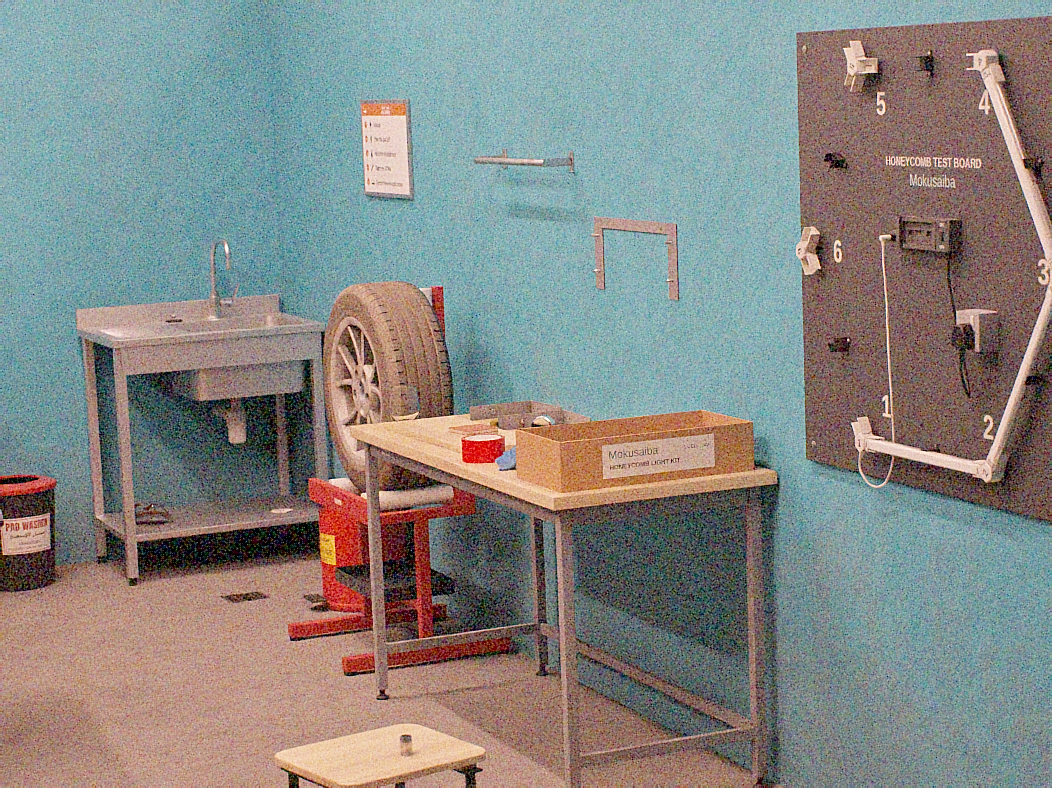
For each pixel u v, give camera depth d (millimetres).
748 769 5998
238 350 8570
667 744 5710
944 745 5162
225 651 7475
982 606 4979
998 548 4907
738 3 5702
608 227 6462
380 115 7985
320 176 8649
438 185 7592
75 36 8762
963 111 4851
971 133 4832
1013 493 4809
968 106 4833
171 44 8912
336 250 8560
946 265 4957
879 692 5390
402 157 7831
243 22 9016
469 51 7258
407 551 8160
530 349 7034
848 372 5355
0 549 8473
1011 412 4722
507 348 7193
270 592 8319
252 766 6199
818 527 5575
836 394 5411
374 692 6900
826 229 5387
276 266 9172
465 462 6023
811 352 5497
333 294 8634
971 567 5004
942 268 4971
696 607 6191
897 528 5257
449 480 6172
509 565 7332
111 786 6071
